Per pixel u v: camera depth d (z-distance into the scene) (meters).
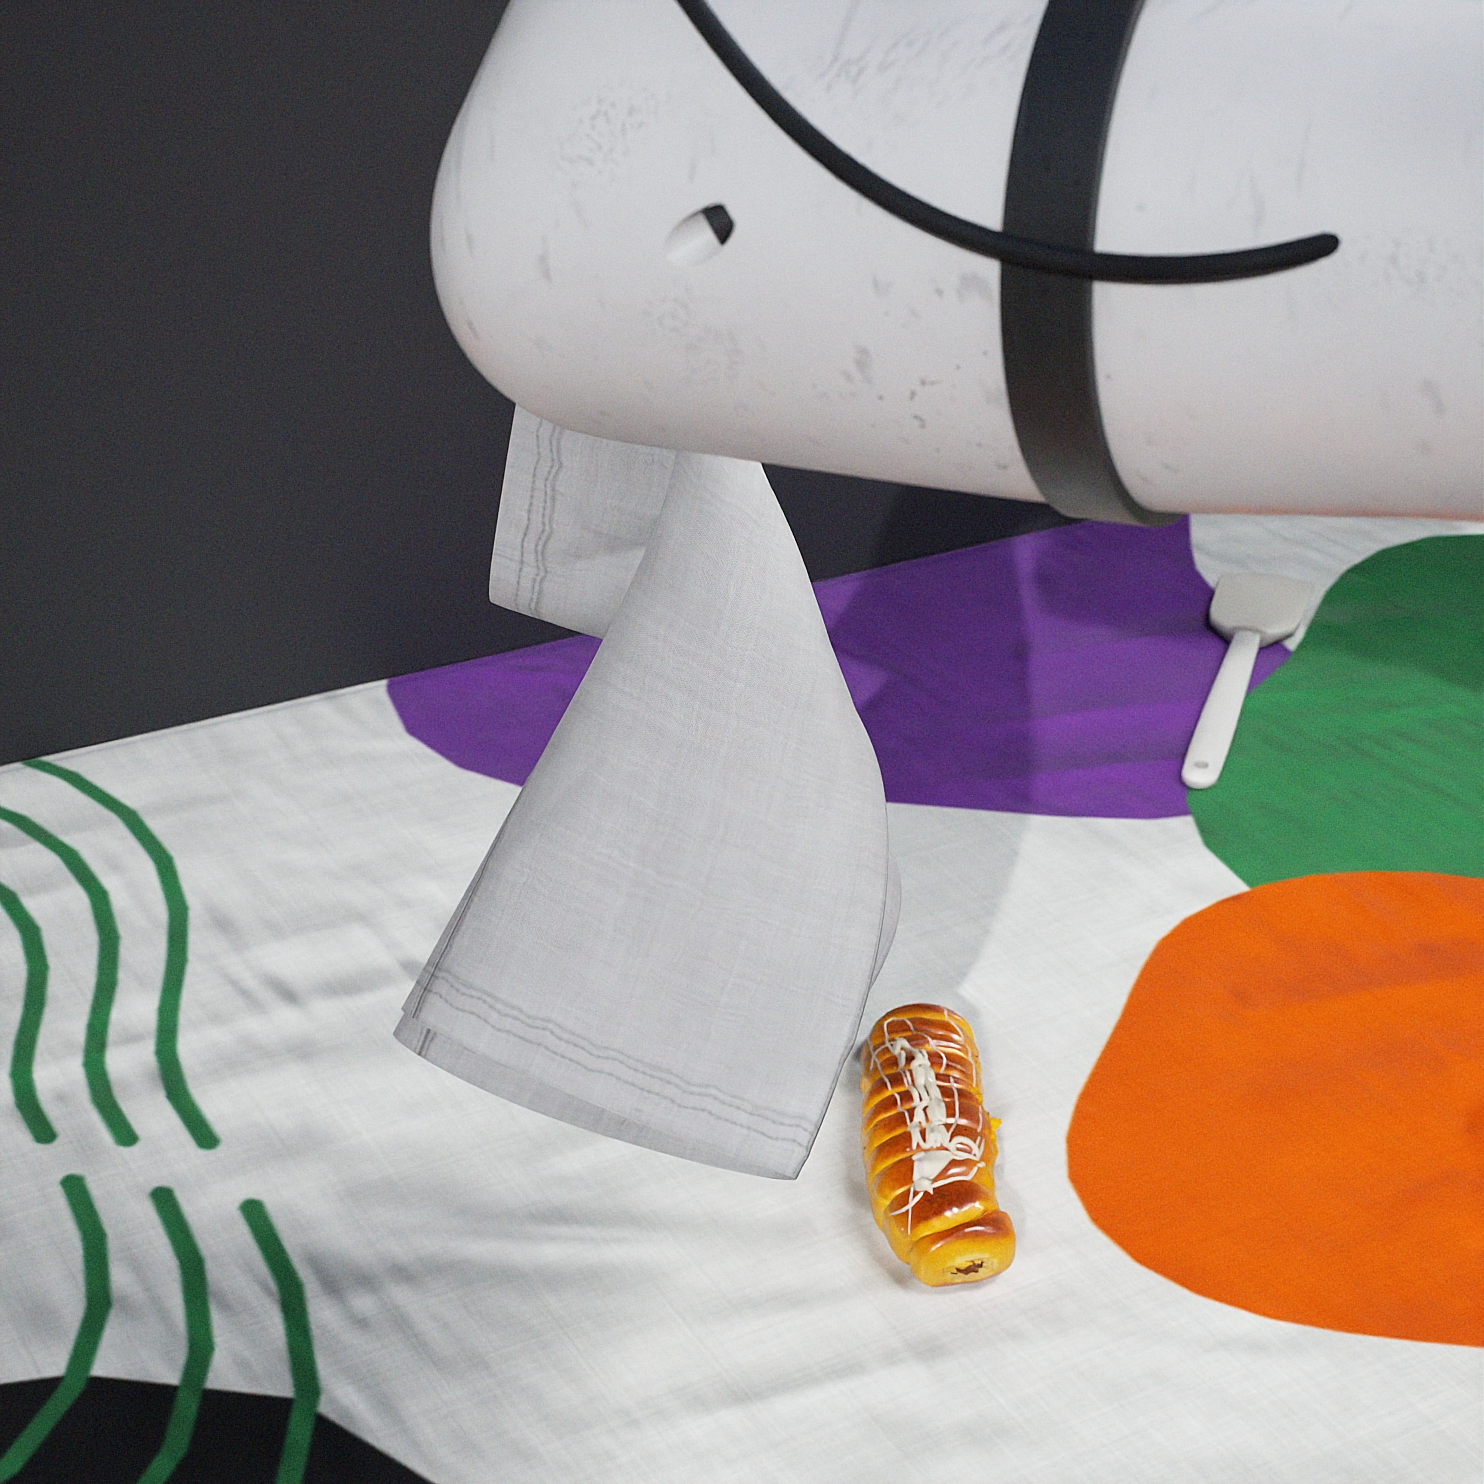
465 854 1.390
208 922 1.329
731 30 0.471
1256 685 1.574
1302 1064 1.251
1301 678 1.583
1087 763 1.489
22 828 1.401
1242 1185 1.173
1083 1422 1.045
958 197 0.450
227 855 1.383
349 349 1.451
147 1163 1.166
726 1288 1.106
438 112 1.417
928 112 0.452
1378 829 1.436
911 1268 1.106
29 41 1.297
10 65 1.298
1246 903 1.370
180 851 1.385
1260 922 1.355
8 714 1.444
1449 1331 1.095
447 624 1.556
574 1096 0.916
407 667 1.555
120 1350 1.065
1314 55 0.434
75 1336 1.071
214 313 1.404
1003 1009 1.283
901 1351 1.076
